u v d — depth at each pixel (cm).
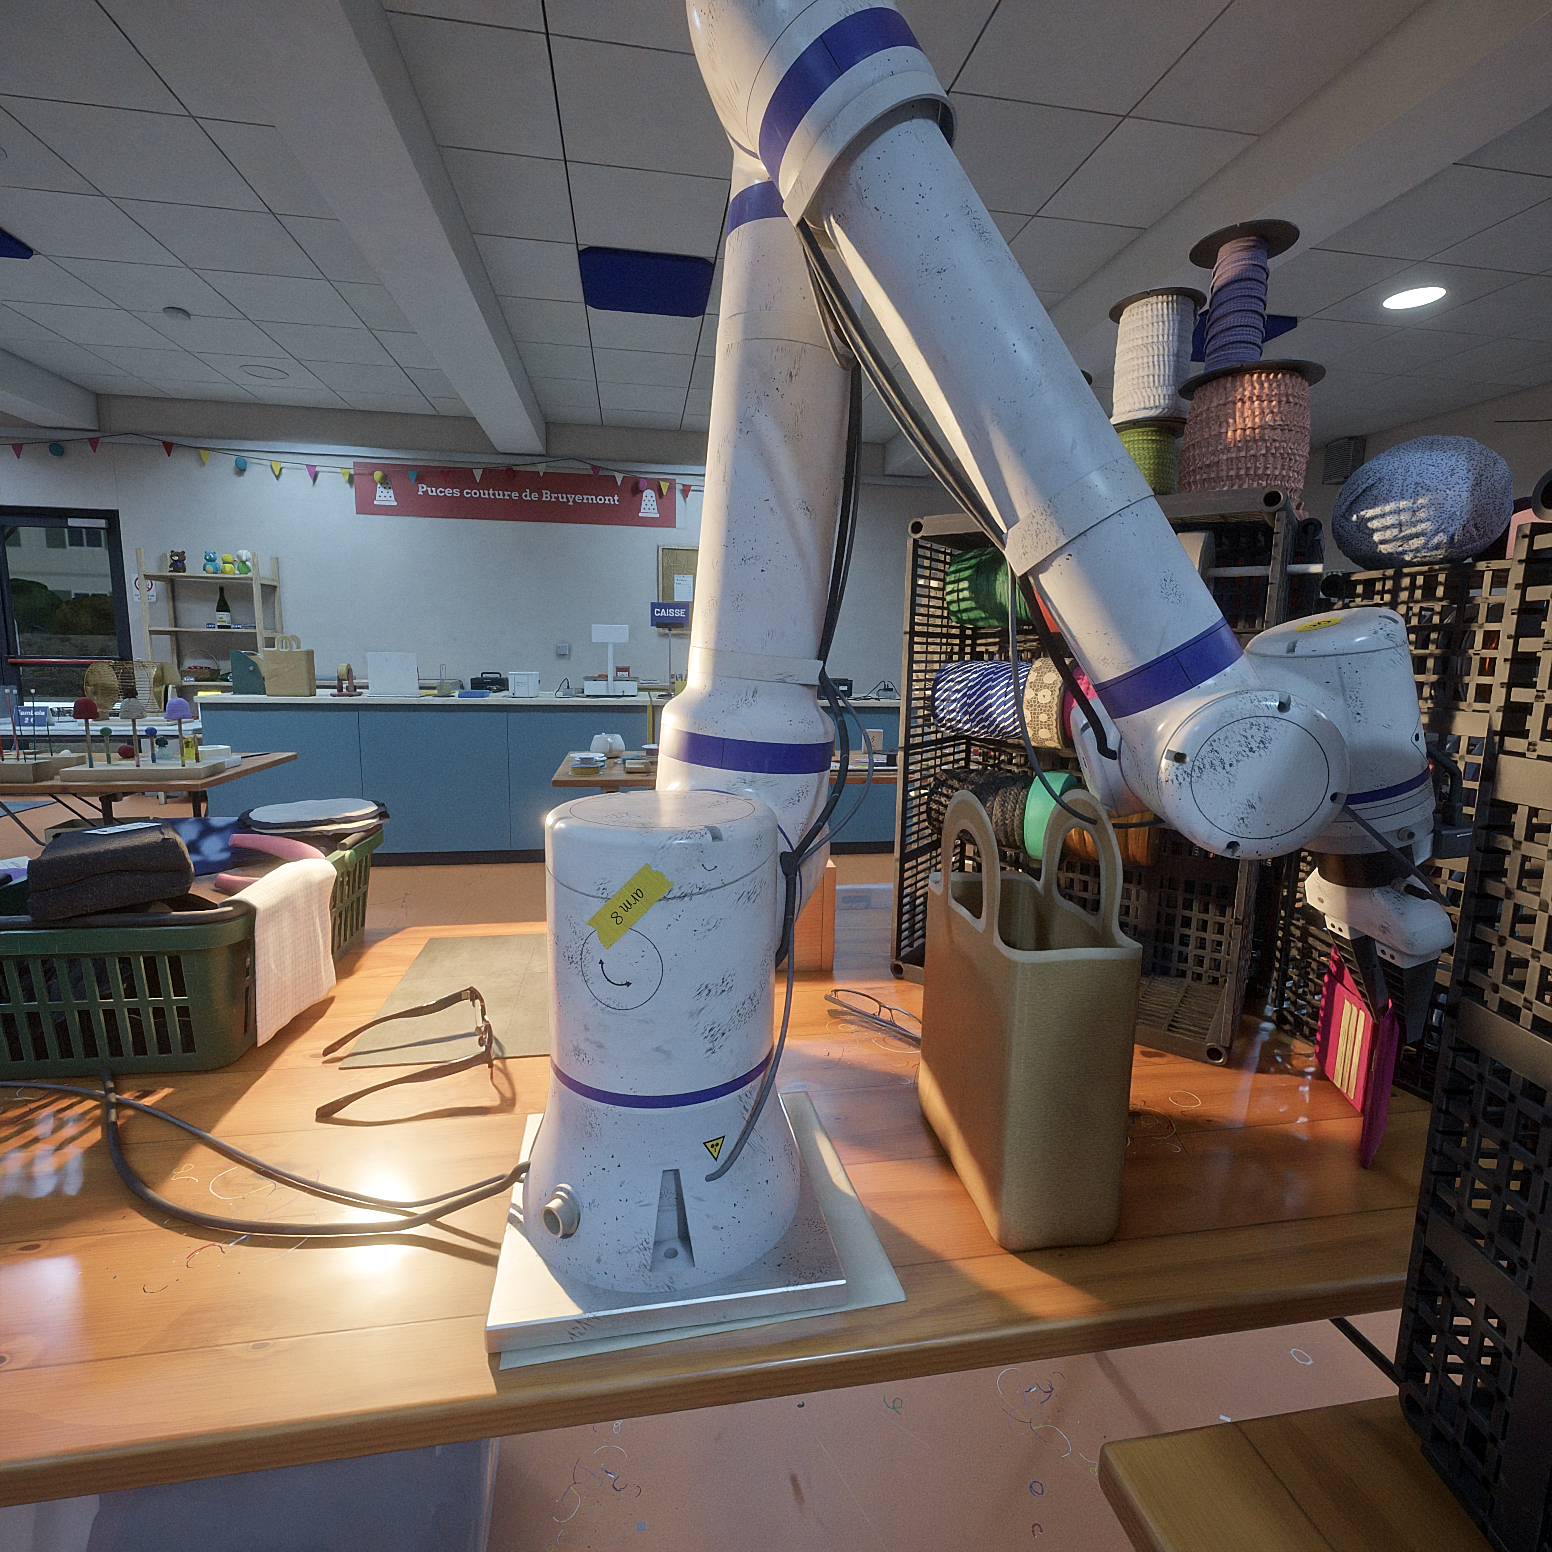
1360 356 452.9
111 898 70.7
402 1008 90.3
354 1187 60.8
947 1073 65.2
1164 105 250.1
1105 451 47.3
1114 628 48.2
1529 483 498.7
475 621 625.5
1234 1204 60.6
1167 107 251.0
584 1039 50.0
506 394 468.7
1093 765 61.4
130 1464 40.9
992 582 94.7
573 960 49.8
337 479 594.9
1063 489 47.4
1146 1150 67.1
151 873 72.8
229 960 75.5
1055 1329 49.5
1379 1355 83.6
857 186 48.0
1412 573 74.9
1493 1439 37.7
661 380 514.2
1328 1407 44.4
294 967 83.3
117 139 276.4
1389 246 332.5
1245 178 270.4
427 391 545.0
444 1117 70.0
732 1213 50.6
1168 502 78.2
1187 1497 39.4
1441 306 387.6
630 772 265.9
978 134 265.6
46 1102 71.2
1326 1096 75.9
